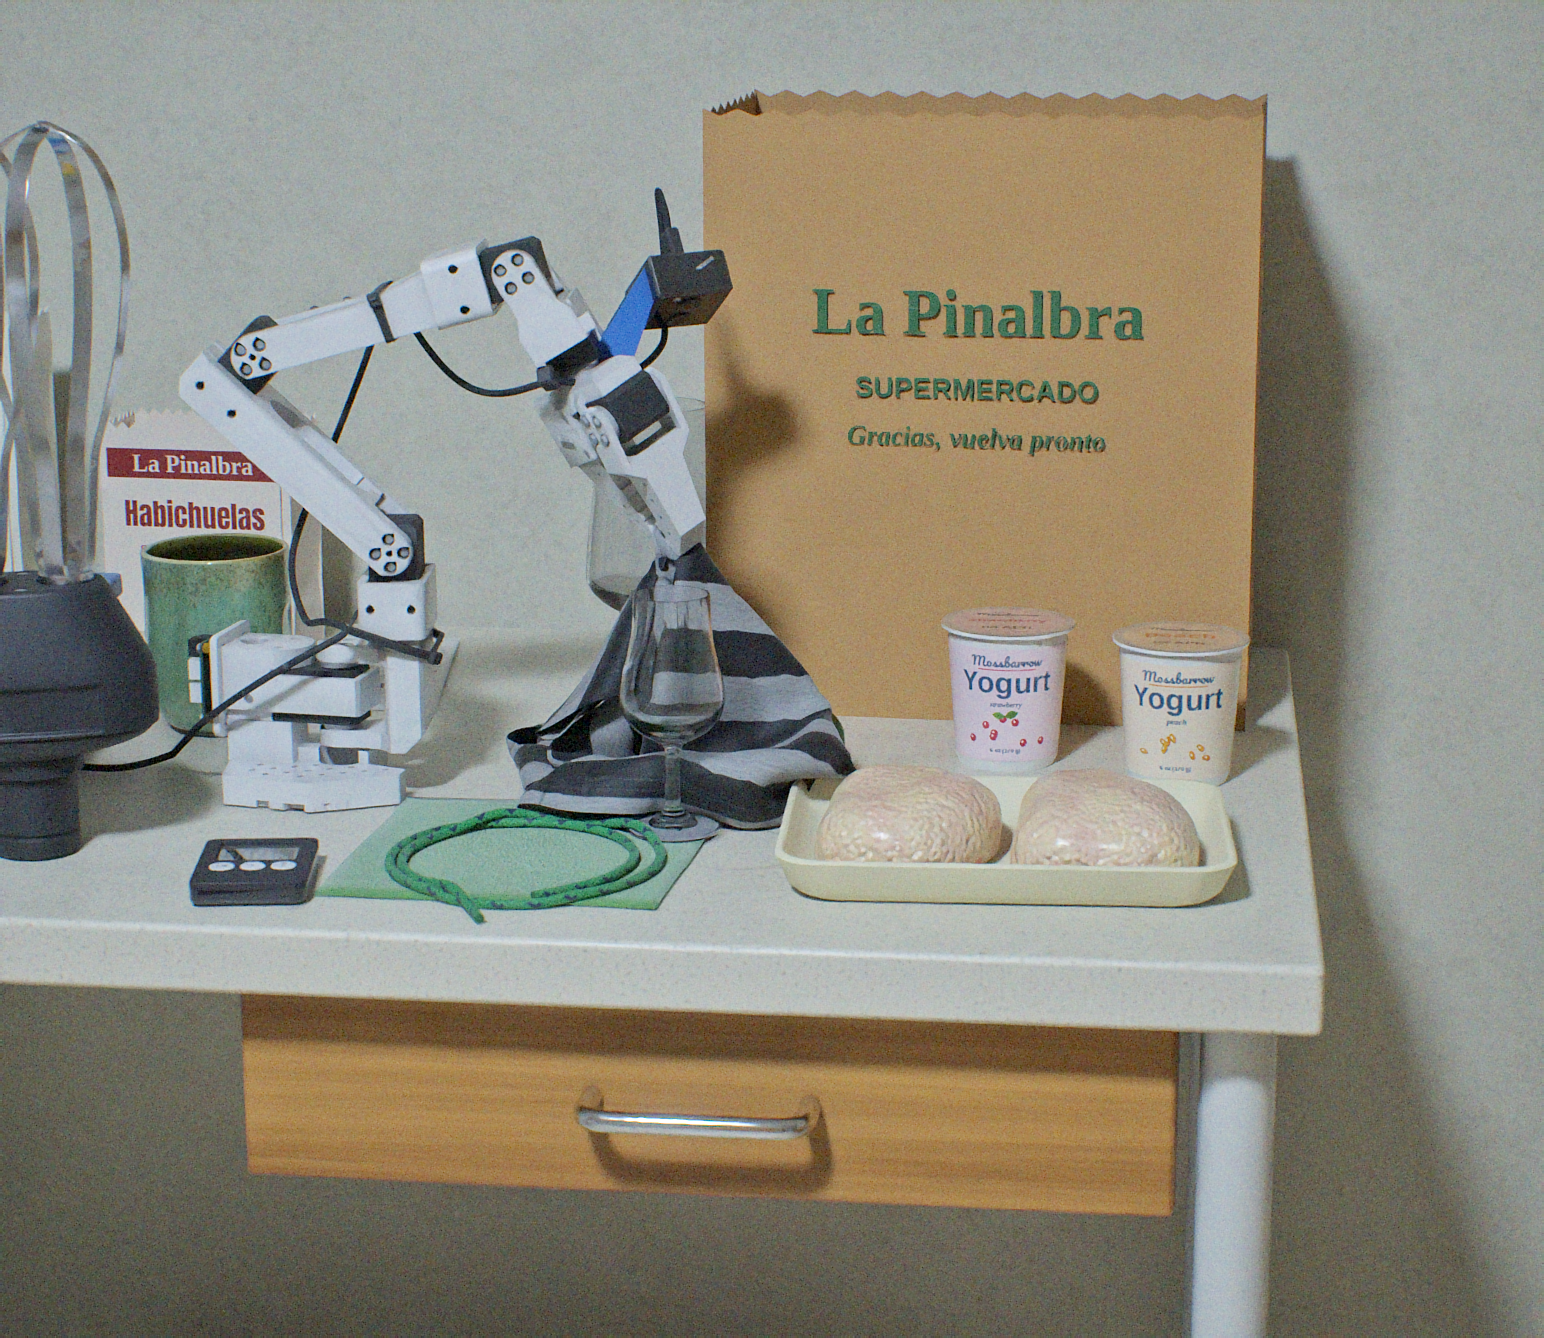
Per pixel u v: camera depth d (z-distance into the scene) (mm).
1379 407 1933
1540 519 1937
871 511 1759
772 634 1633
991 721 1668
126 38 1974
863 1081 1441
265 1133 1483
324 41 1960
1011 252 1715
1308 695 1978
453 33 1949
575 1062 1456
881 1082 1441
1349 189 1906
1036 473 1740
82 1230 2162
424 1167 1477
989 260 1718
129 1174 2149
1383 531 1950
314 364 2007
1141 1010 1387
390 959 1423
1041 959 1388
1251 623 1888
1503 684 1962
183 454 1897
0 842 1525
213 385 1571
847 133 1714
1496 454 1931
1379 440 1937
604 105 1948
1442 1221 2045
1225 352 1709
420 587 1594
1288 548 1959
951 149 1708
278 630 1741
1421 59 1884
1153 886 1443
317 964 1428
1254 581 1966
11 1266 2175
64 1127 2147
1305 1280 2065
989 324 1723
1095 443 1729
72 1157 2151
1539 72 1877
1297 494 1951
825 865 1448
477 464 2008
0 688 1486
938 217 1716
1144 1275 2077
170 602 1721
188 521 1906
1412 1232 2049
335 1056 1470
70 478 1522
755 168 1726
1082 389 1726
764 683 1621
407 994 1426
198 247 1999
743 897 1470
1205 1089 1429
